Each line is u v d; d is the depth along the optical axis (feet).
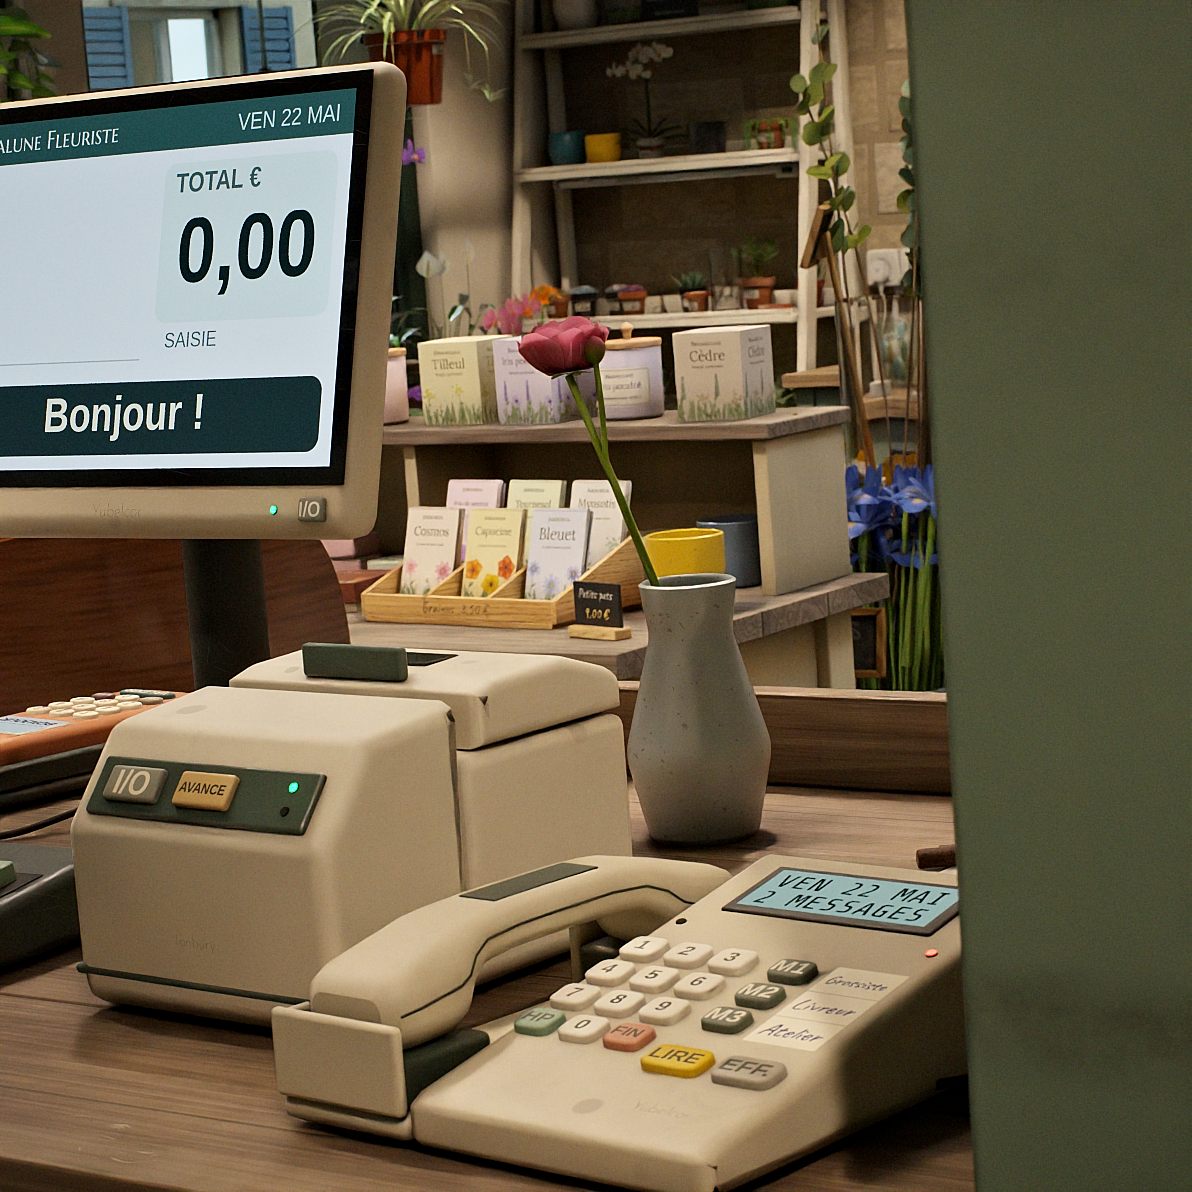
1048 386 2.459
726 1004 3.440
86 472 5.178
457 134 23.278
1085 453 2.450
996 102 2.447
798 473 11.068
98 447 5.166
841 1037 3.299
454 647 10.312
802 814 5.037
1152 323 2.400
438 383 11.826
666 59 23.650
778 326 23.456
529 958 4.112
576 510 10.739
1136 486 2.429
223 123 5.072
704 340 11.068
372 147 4.897
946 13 2.460
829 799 5.140
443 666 4.167
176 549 8.759
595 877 3.700
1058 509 2.471
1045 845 2.524
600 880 3.701
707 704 4.817
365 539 12.320
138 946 4.028
